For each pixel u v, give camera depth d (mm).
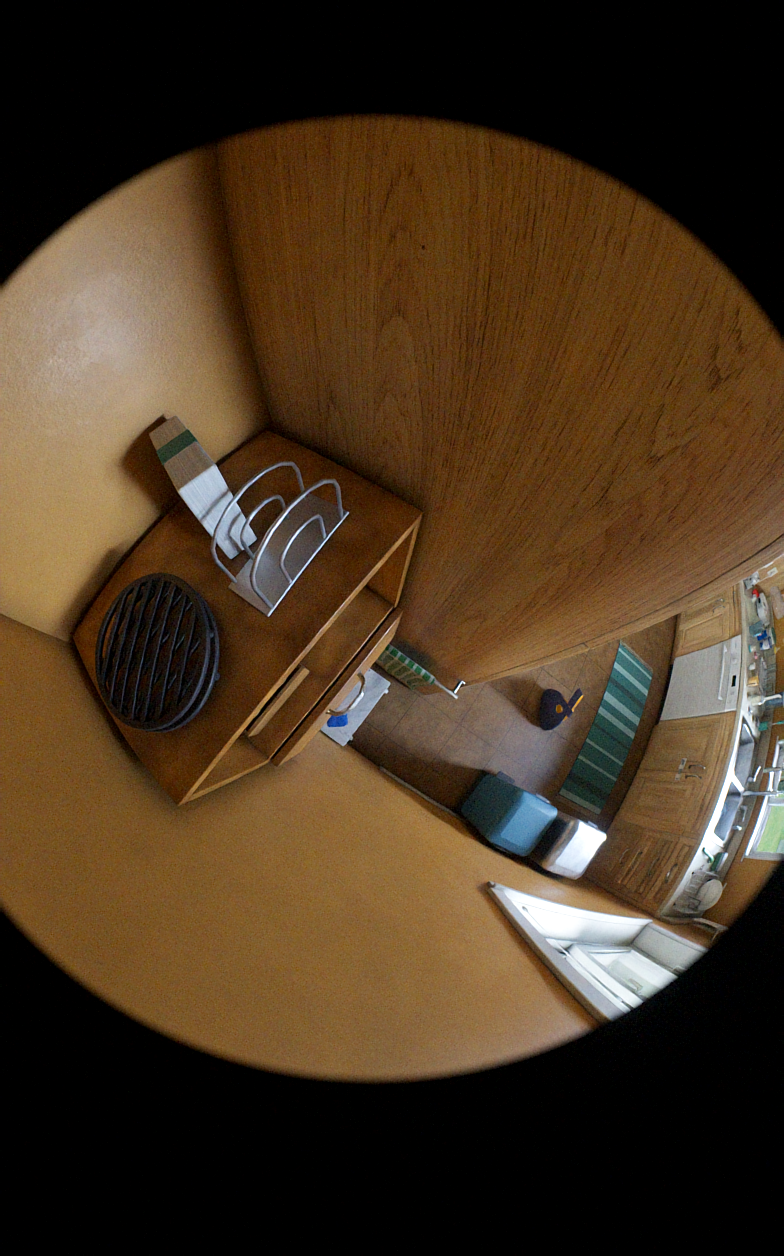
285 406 354
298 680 532
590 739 1513
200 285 152
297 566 306
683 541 144
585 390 130
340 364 243
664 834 725
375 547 320
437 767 1496
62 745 147
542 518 251
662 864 569
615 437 140
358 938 176
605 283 58
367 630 599
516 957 178
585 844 795
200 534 325
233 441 374
